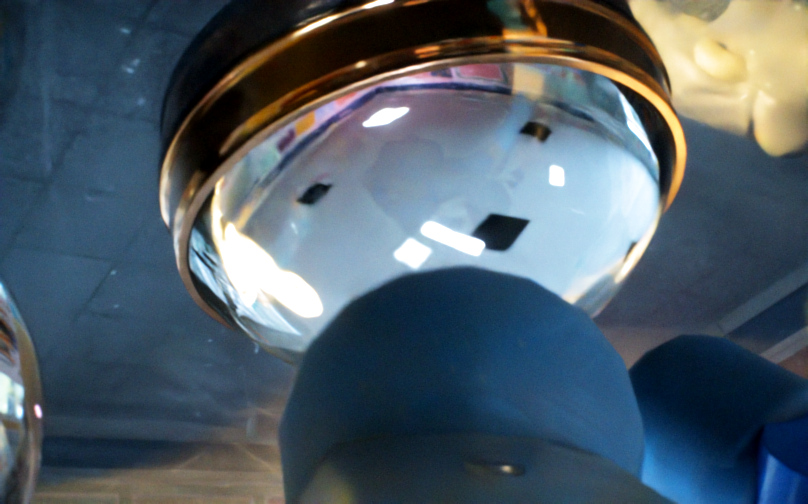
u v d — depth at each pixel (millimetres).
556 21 163
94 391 270
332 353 58
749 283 301
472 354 55
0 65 169
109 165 195
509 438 52
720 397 118
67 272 222
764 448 110
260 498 363
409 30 156
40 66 171
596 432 55
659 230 263
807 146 244
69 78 174
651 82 174
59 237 211
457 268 62
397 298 59
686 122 225
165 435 302
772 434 111
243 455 327
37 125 182
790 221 274
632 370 128
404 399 54
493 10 159
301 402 57
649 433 122
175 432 302
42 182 195
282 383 290
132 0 163
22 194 197
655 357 126
